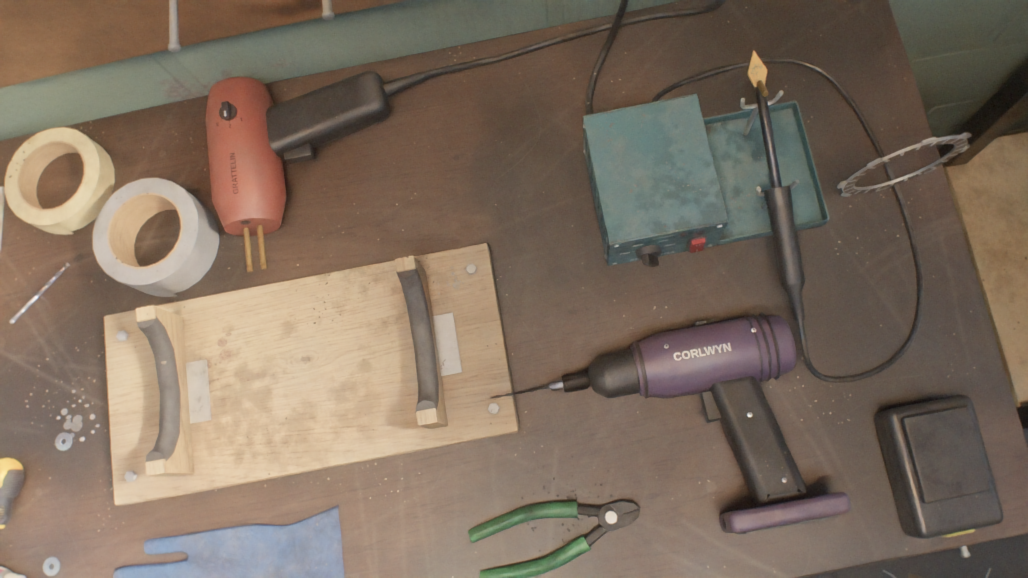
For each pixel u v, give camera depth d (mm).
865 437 783
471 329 817
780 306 817
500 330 815
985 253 1432
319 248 867
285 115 846
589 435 802
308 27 837
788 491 724
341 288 837
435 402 751
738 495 780
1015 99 1216
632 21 893
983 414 779
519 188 866
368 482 808
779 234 771
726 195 839
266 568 796
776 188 764
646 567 771
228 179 816
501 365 806
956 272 811
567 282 839
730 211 835
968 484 716
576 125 877
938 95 1307
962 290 807
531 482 797
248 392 820
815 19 884
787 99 866
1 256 894
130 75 861
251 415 814
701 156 769
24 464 839
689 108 781
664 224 757
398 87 862
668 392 761
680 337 763
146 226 888
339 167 887
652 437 798
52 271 885
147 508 819
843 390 794
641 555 774
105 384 852
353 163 887
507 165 873
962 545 755
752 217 831
